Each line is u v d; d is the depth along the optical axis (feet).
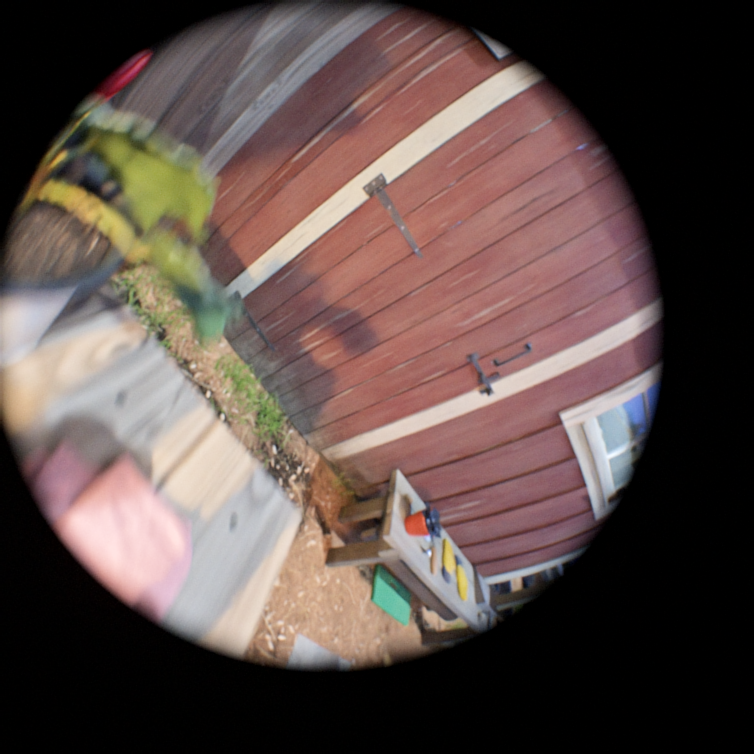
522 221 3.154
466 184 3.180
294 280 4.220
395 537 3.625
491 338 3.759
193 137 2.908
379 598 4.675
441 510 5.229
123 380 0.721
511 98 2.815
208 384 4.303
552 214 3.028
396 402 4.523
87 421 0.606
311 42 2.575
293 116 3.443
